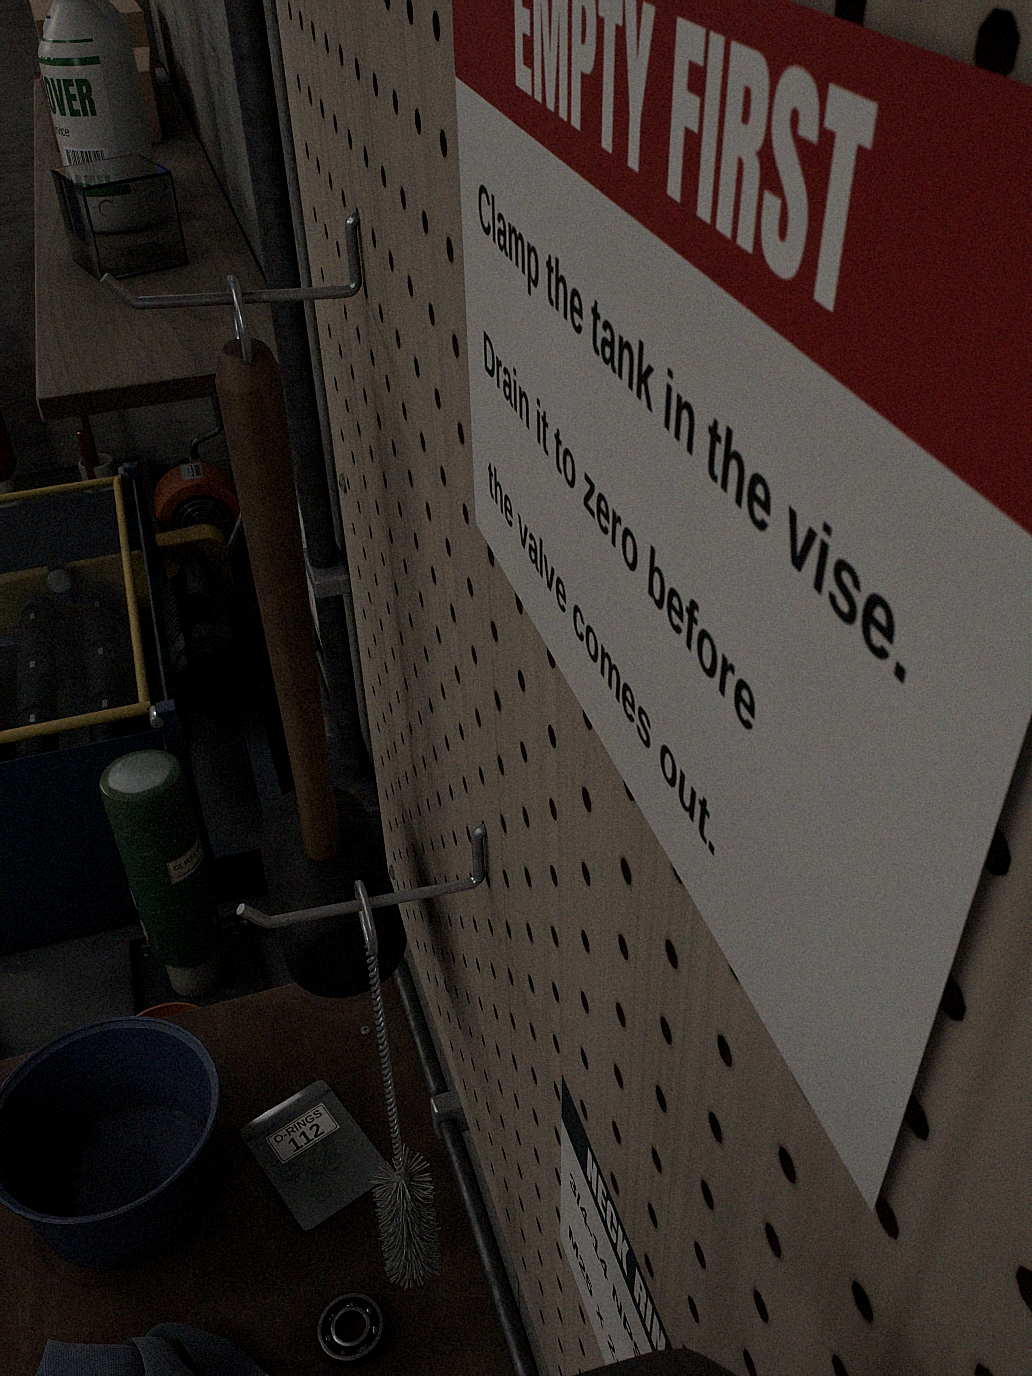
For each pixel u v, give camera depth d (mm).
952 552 128
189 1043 898
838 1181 195
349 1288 836
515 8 222
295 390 790
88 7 1034
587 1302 426
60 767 1293
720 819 208
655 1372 171
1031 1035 135
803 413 152
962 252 117
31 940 1419
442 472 379
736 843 203
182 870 1243
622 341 205
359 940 557
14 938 1410
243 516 471
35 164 1337
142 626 1856
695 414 183
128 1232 818
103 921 1436
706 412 179
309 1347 806
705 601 194
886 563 141
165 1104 950
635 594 225
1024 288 109
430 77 294
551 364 245
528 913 389
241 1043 1001
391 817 715
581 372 228
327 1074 975
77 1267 854
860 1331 199
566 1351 499
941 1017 154
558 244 226
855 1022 174
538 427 262
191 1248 862
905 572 137
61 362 874
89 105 1052
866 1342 198
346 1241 863
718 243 165
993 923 138
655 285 187
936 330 123
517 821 376
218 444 2294
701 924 233
